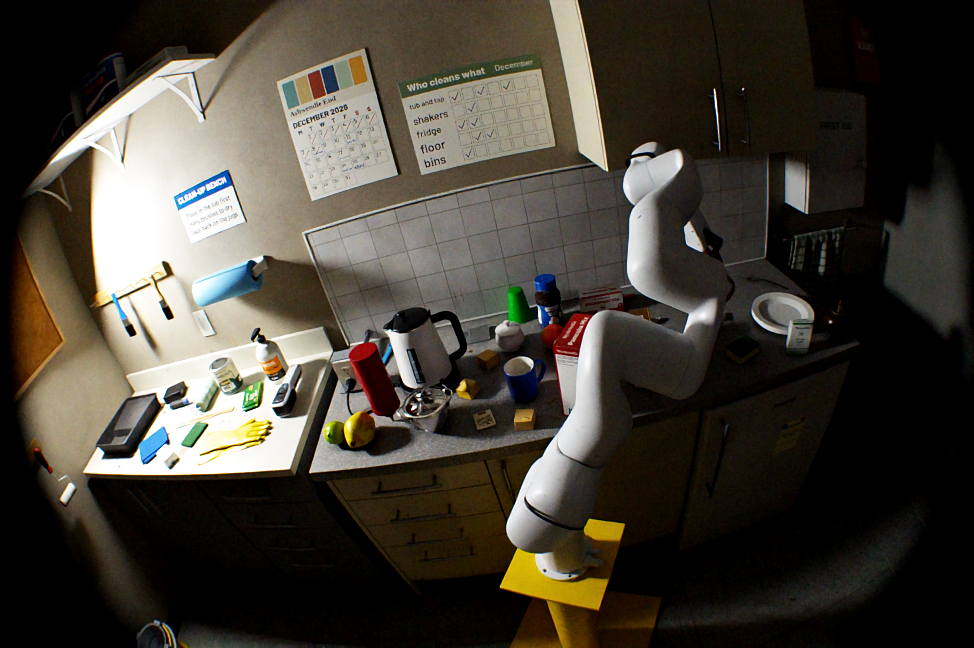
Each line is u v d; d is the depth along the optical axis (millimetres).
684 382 517
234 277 1294
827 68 1099
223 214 1298
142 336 1517
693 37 848
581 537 753
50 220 1155
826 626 930
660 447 1141
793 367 992
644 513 1315
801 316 1131
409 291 1492
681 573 1389
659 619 1250
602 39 860
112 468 1165
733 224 1423
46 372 1079
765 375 1003
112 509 1274
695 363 514
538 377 1182
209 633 1348
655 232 544
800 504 1437
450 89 1173
